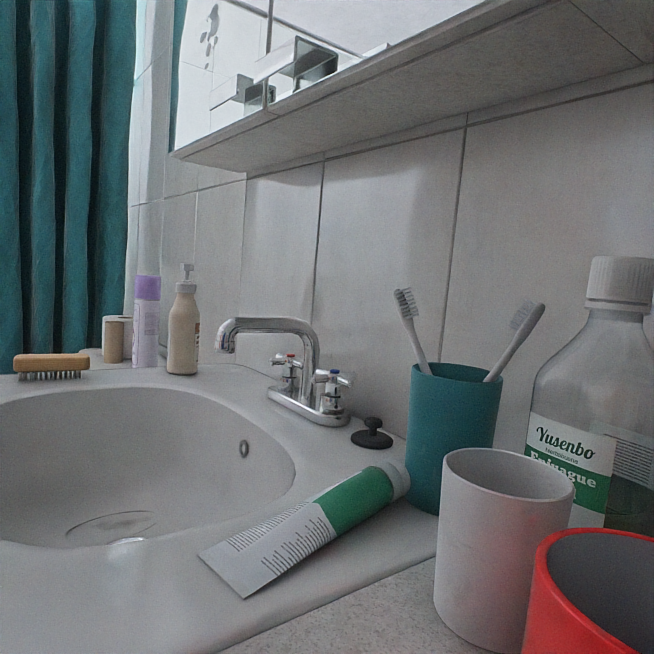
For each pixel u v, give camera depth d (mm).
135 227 1526
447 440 361
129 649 222
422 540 336
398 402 566
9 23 1235
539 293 422
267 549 298
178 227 1193
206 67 667
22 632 227
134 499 624
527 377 432
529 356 430
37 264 1337
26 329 1453
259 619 248
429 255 527
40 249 1331
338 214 660
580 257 393
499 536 230
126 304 1622
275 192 801
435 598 267
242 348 903
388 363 580
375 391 599
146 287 1038
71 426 637
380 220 591
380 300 591
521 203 436
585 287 390
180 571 281
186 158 804
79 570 275
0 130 1244
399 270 564
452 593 250
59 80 1423
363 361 617
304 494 391
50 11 1275
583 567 185
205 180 1049
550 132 414
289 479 469
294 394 641
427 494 373
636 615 184
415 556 317
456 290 496
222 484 612
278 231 793
